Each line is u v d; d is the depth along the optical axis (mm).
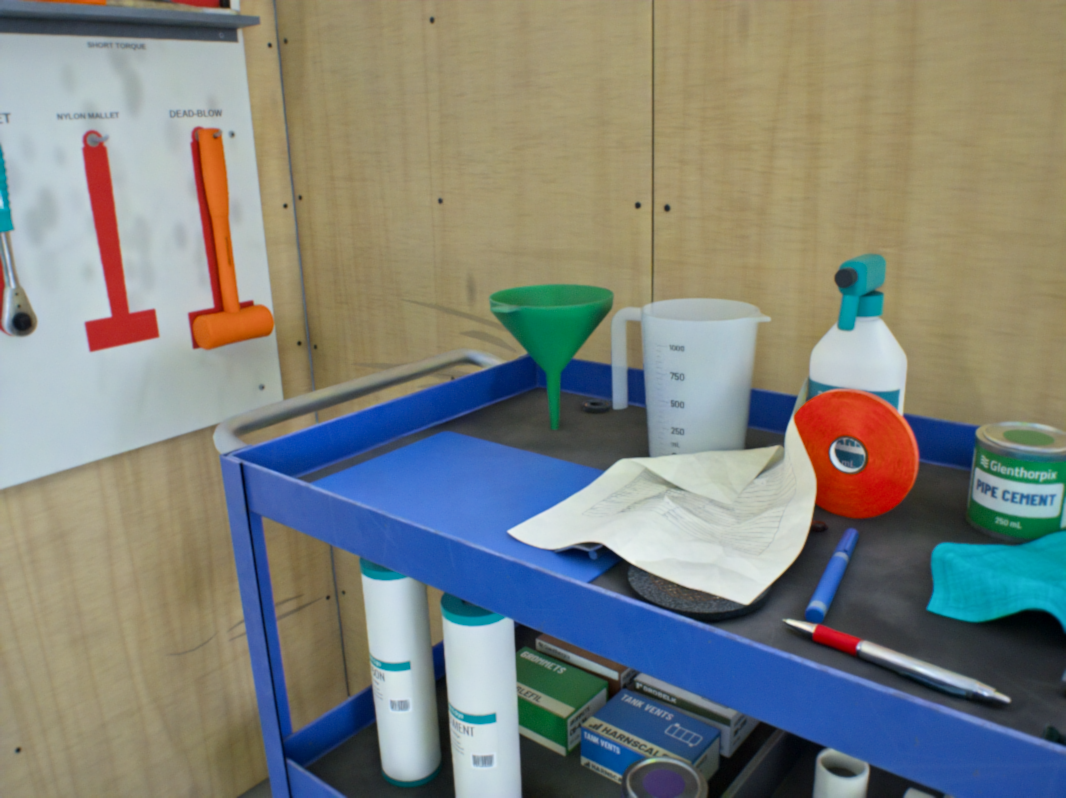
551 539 700
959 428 811
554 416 958
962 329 862
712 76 962
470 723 768
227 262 1341
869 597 601
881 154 870
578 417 1002
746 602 581
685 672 511
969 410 876
